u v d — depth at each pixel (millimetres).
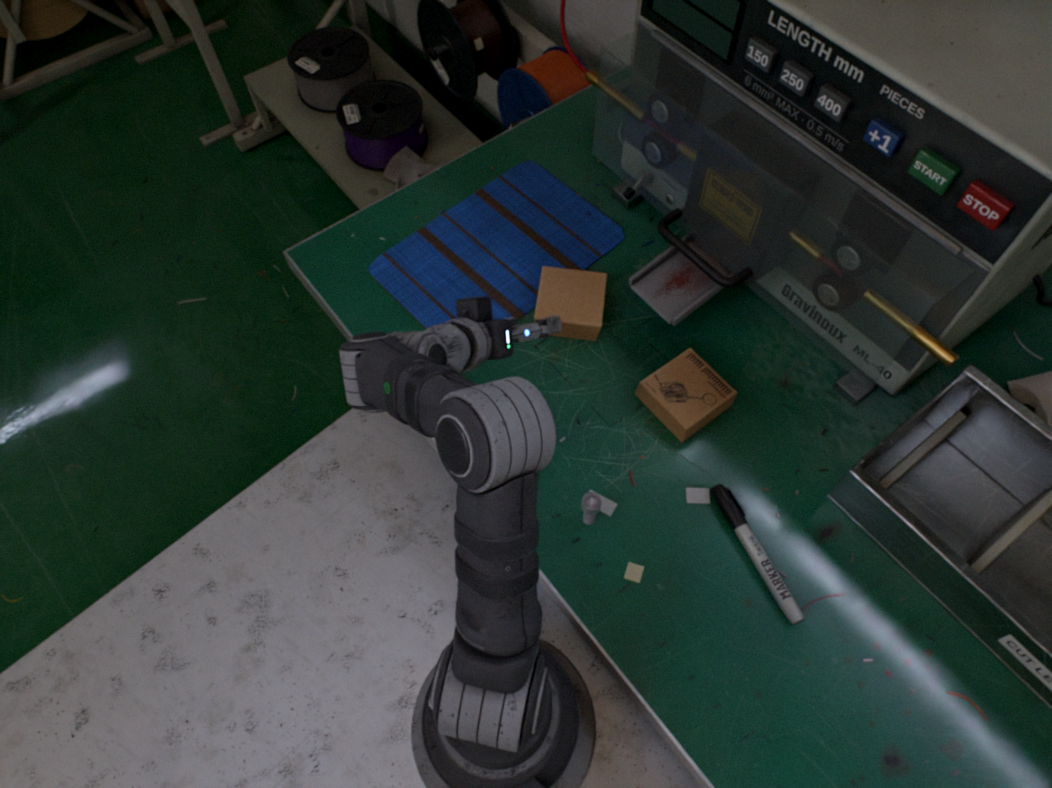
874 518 683
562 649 768
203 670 763
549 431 426
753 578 689
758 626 668
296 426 1681
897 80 569
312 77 1786
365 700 746
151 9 2228
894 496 722
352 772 714
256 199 2029
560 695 606
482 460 407
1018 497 716
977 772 608
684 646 660
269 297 1863
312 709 743
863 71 586
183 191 2048
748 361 806
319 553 822
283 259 1923
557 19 1524
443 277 866
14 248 1955
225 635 780
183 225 1986
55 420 1698
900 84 568
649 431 766
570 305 807
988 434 703
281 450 1652
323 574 810
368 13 2233
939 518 711
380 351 509
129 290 1881
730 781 607
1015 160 529
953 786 603
